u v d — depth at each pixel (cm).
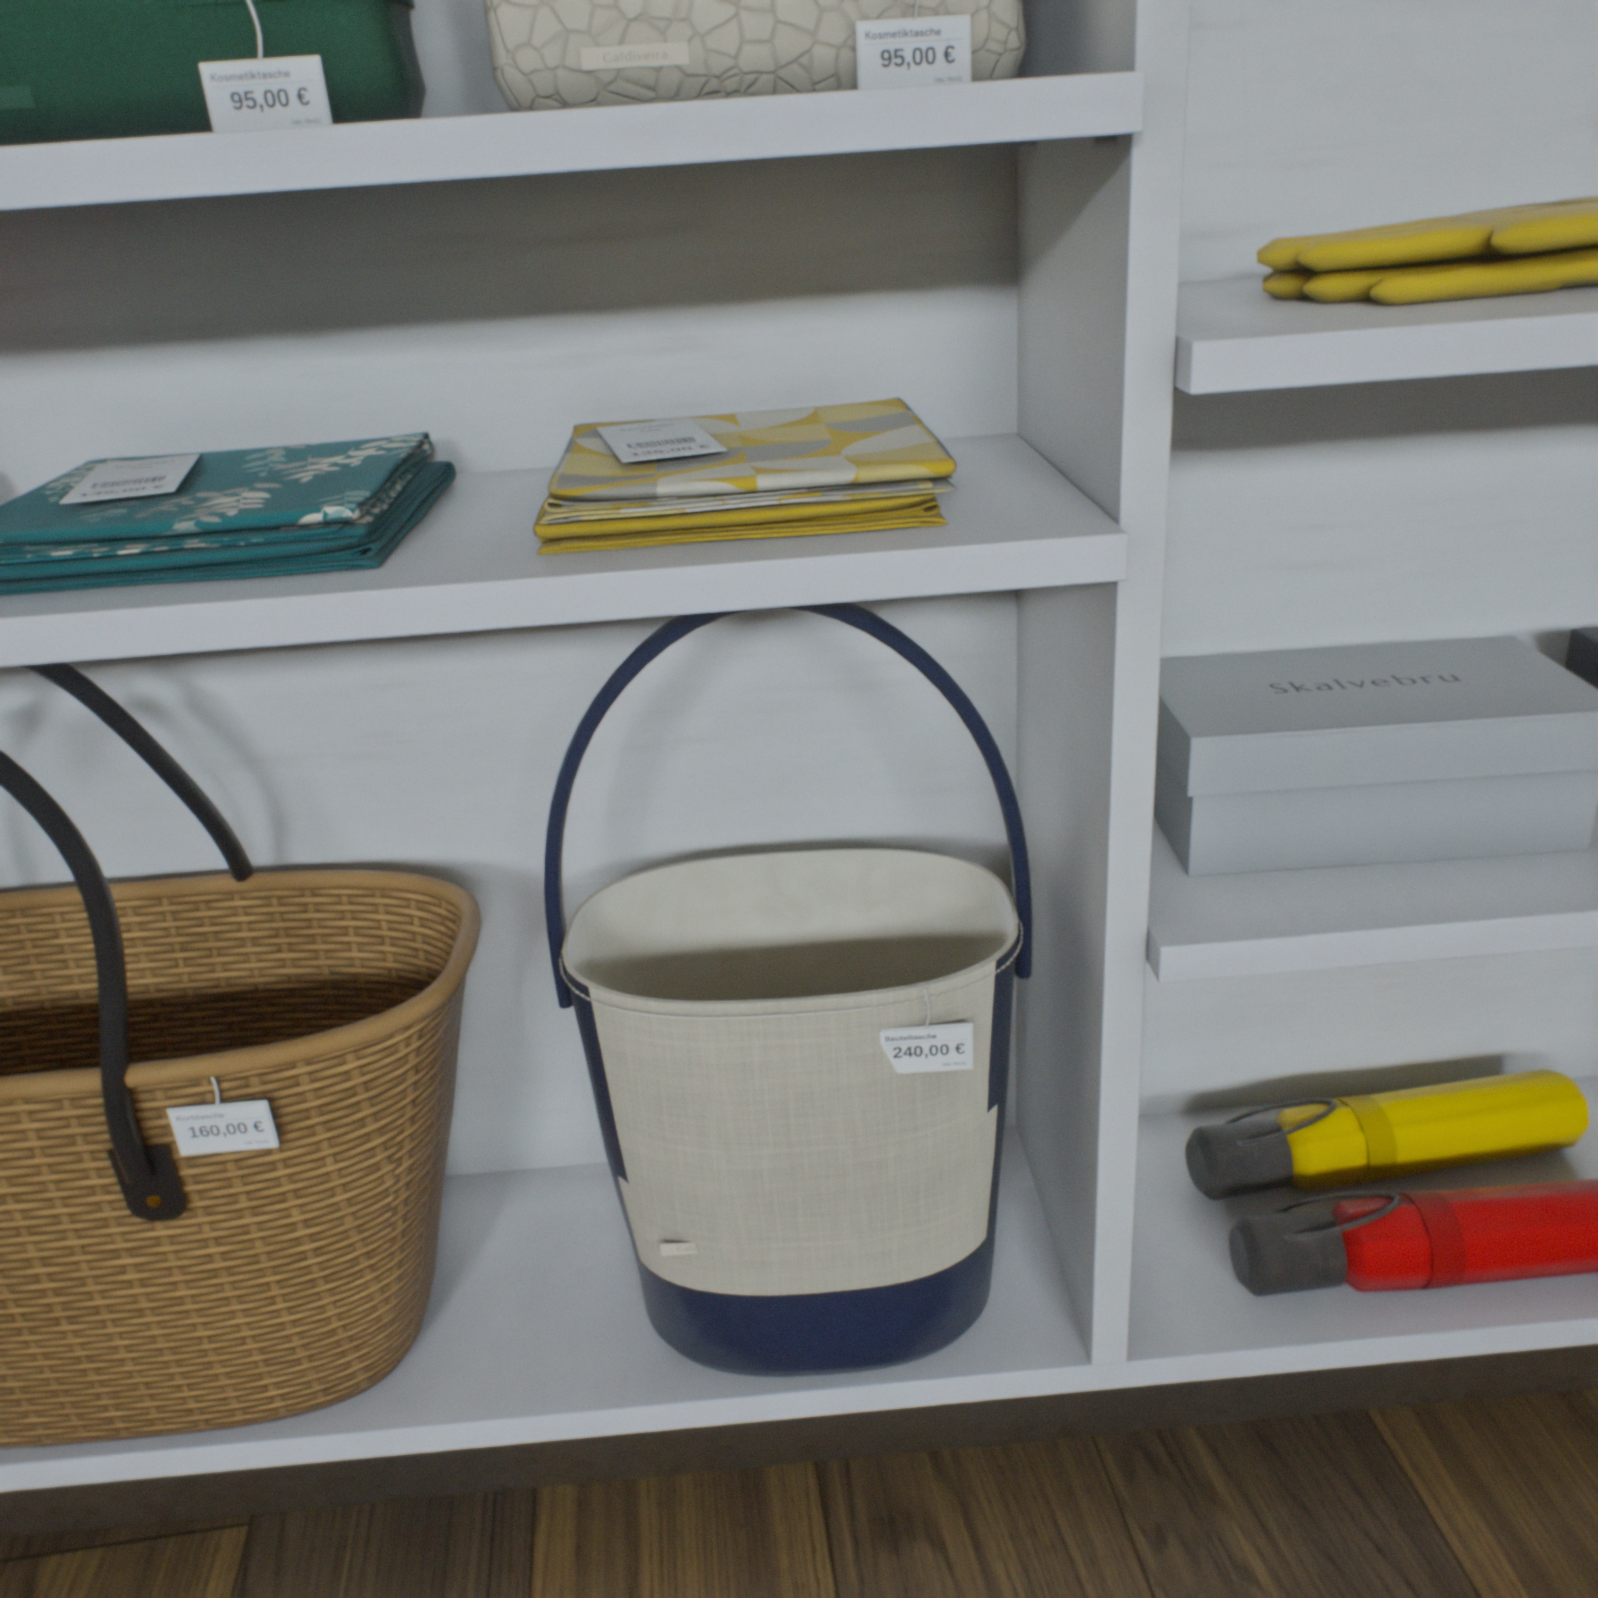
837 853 76.9
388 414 71.5
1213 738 64.0
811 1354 72.9
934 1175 68.3
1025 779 79.5
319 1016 80.8
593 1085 69.7
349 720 78.3
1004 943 71.8
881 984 80.7
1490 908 63.1
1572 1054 93.3
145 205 66.8
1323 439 74.9
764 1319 71.6
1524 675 68.4
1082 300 58.1
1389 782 65.2
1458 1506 75.4
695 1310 72.4
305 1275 68.2
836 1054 64.5
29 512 58.5
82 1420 71.6
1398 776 65.0
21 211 66.6
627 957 76.8
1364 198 69.9
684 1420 74.5
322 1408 74.4
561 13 51.3
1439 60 67.5
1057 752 70.3
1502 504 77.0
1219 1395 80.2
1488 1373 80.7
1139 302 51.8
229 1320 68.5
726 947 79.5
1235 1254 78.1
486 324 70.0
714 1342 73.2
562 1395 75.0
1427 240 57.0
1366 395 74.0
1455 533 77.5
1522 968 90.1
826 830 83.0
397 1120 66.9
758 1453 80.0
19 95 51.8
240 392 70.6
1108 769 60.3
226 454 67.3
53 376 69.8
